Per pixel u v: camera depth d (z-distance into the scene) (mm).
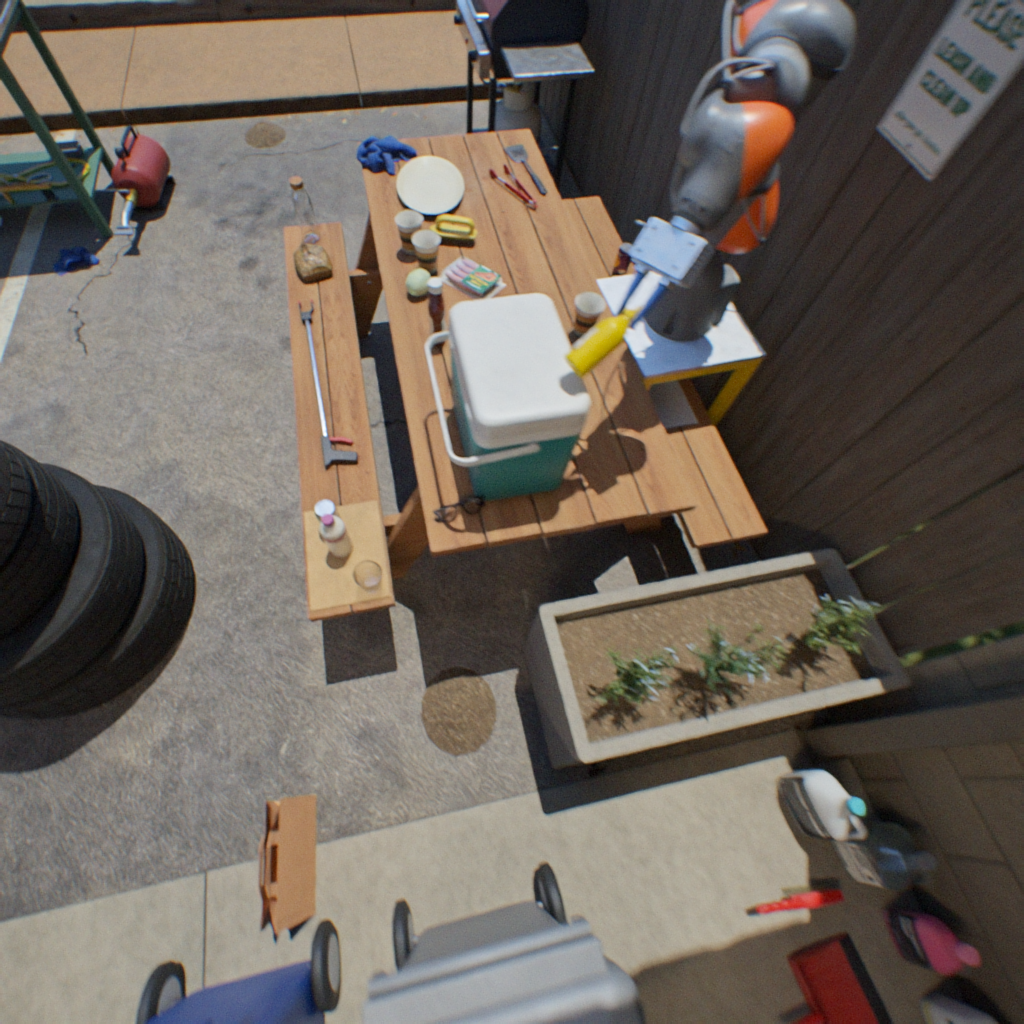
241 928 1550
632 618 1565
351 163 3313
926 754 1525
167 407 2400
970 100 1136
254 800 1700
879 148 1356
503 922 1383
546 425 1118
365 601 1573
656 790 1756
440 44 3863
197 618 1963
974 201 1167
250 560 2075
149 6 3762
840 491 1667
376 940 1549
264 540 2116
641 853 1672
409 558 1915
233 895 1585
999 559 1242
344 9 3993
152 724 1792
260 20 3937
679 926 1590
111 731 1778
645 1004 1505
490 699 1858
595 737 1411
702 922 1597
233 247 2913
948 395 1293
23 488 1337
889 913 1595
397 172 2026
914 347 1353
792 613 1591
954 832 1480
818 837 1644
